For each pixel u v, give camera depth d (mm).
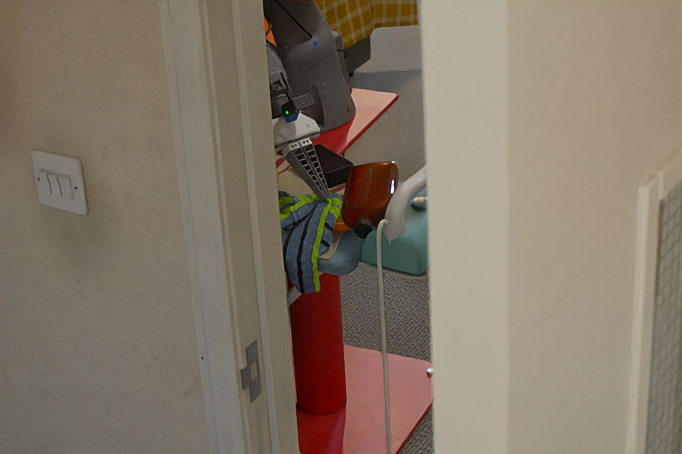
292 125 2802
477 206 730
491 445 793
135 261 2137
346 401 3786
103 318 2228
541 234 760
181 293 2117
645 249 880
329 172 2922
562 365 825
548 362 807
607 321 868
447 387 792
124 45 1967
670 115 879
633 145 839
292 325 3663
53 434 2419
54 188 2136
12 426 2469
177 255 2088
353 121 3373
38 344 2336
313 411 3744
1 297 2333
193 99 1929
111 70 1998
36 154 2133
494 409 781
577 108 763
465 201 733
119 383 2275
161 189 2048
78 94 2050
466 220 738
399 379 3862
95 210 2134
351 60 5508
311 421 3725
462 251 747
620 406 921
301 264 2704
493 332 759
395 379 3863
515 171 718
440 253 756
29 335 2338
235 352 2107
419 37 5937
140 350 2216
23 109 2120
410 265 2634
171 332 2164
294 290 2938
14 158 2175
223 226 2015
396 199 2623
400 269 2650
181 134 1969
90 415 2347
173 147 2002
